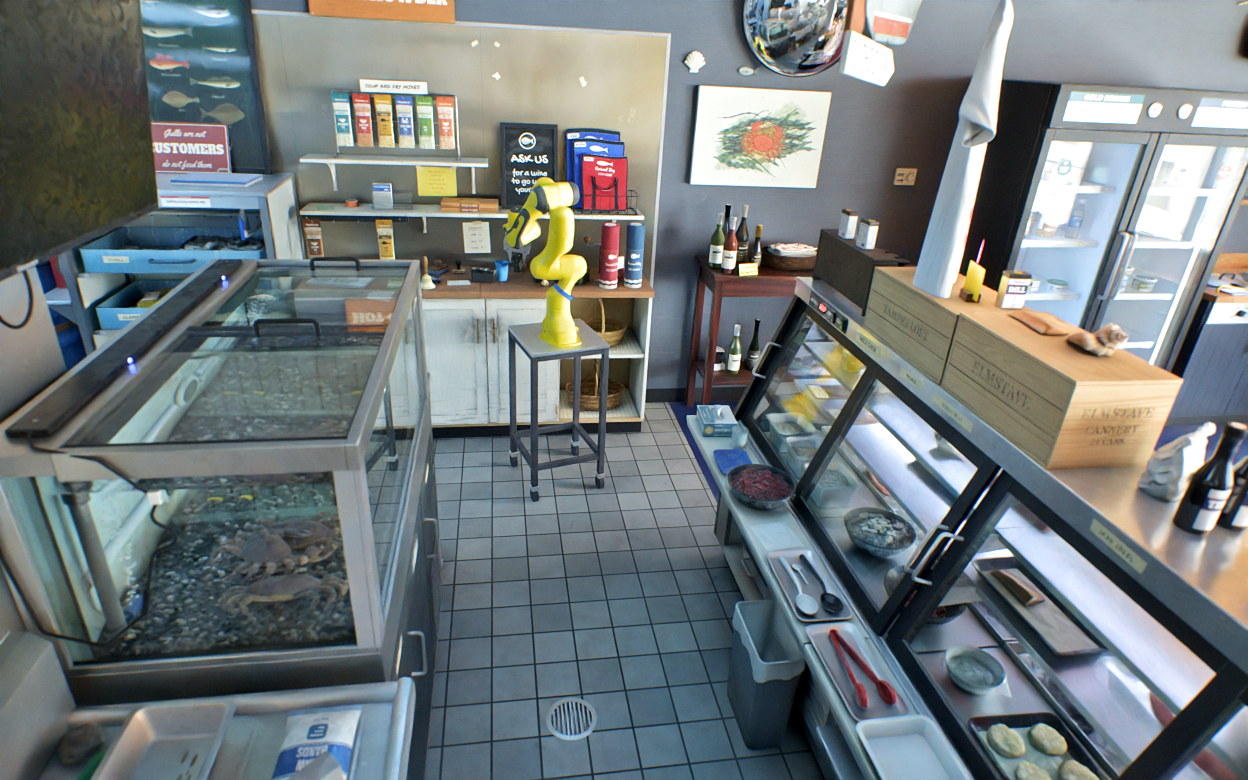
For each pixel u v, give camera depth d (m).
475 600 2.931
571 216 3.113
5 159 1.035
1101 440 1.500
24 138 1.070
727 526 3.041
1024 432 1.574
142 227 3.687
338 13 3.445
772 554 2.125
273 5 3.408
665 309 4.383
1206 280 4.020
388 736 1.317
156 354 1.512
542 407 4.032
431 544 2.451
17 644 1.217
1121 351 1.592
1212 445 4.485
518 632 2.784
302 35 3.477
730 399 4.726
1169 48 4.160
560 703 2.493
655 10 3.666
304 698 1.367
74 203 1.212
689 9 3.688
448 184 3.872
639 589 3.038
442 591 2.969
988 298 1.941
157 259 3.338
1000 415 1.650
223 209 3.745
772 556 2.123
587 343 3.378
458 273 3.924
